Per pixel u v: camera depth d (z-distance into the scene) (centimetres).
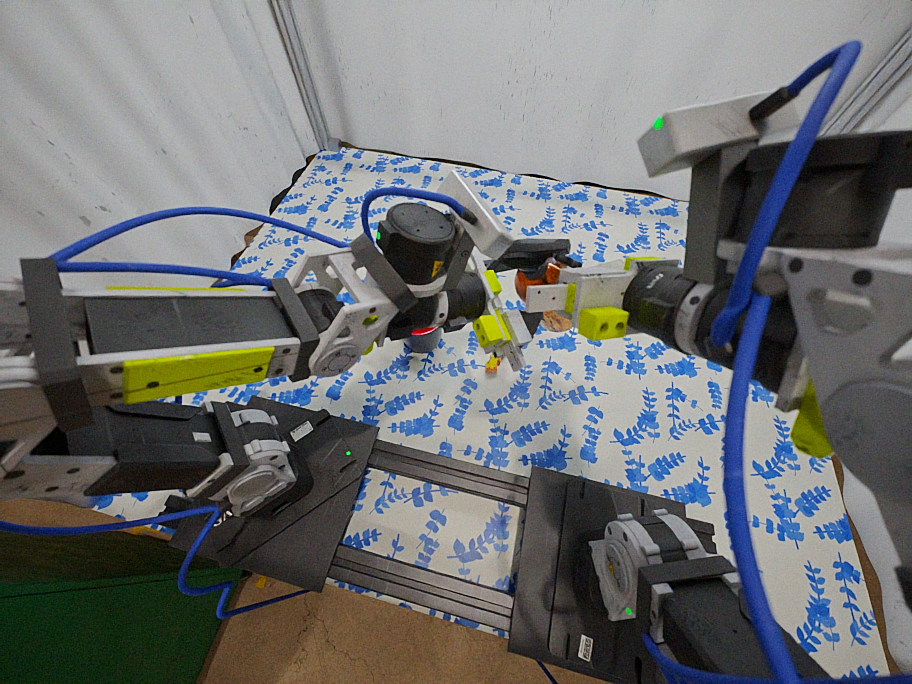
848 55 14.8
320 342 29.3
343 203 91.4
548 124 86.7
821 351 15.0
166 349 22.0
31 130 44.0
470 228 30.5
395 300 29.9
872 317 18.0
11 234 45.3
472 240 30.3
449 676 101.8
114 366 20.2
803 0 59.6
